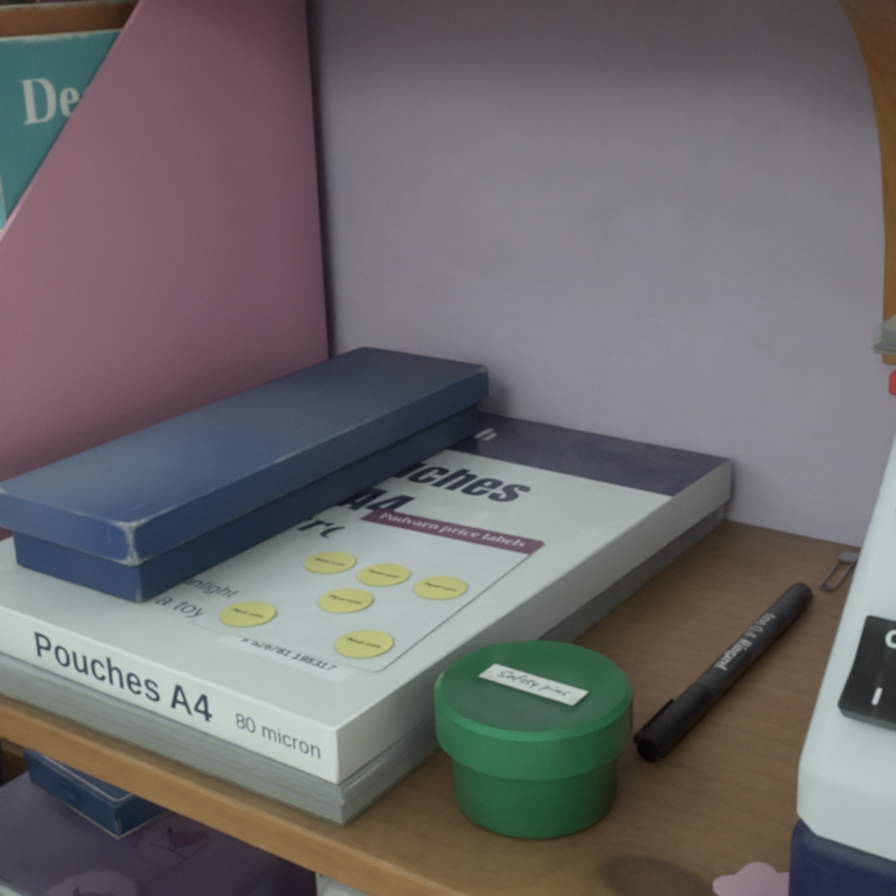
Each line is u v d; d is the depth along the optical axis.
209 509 0.528
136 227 0.632
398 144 0.709
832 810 0.327
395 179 0.716
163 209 0.643
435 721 0.436
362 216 0.736
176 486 0.532
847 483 0.622
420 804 0.446
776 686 0.510
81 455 0.569
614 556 0.559
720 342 0.638
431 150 0.698
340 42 0.711
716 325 0.636
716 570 0.606
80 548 0.516
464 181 0.692
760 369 0.630
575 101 0.644
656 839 0.425
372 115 0.713
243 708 0.449
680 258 0.637
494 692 0.434
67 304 0.607
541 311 0.688
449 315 0.722
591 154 0.648
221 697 0.454
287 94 0.698
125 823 0.795
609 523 0.571
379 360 0.688
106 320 0.626
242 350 0.702
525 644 0.461
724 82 0.601
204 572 0.538
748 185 0.608
